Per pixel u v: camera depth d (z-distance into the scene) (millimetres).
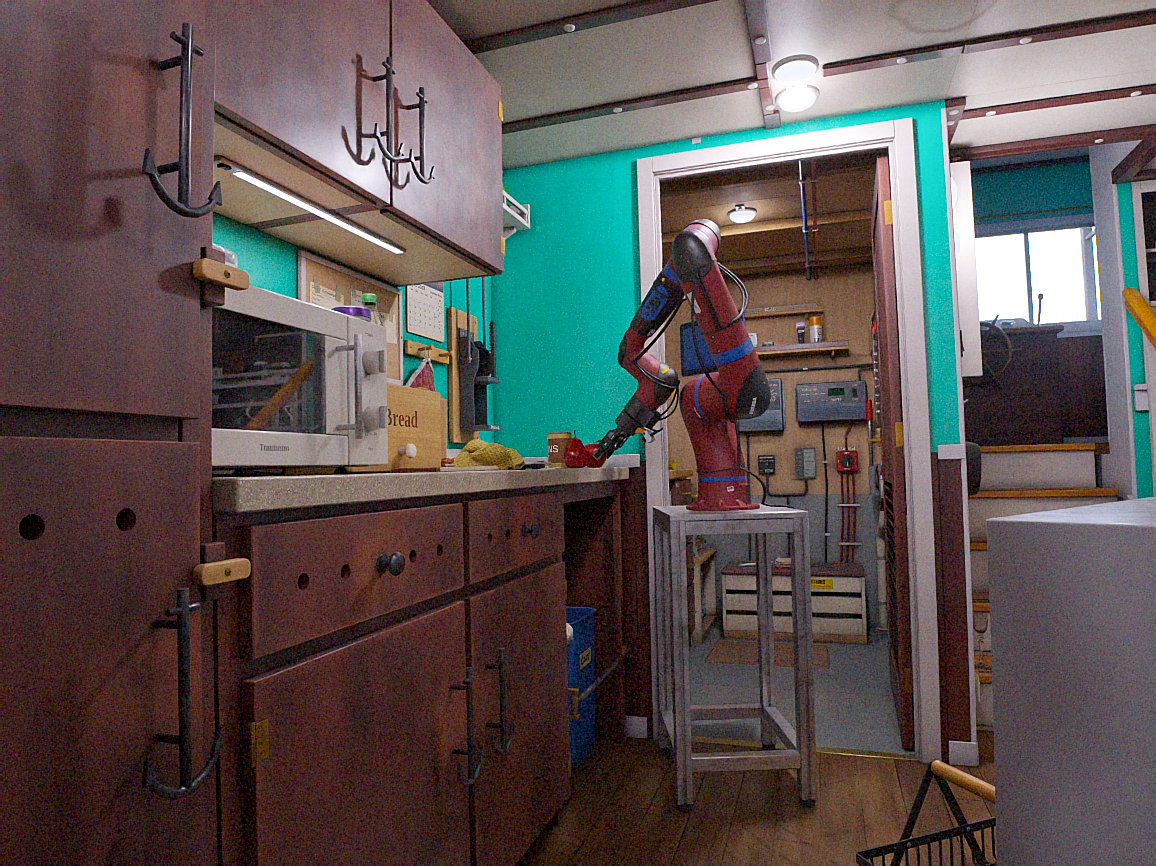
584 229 2514
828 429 3994
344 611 971
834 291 4009
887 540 2847
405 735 1098
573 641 2156
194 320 751
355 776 977
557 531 1766
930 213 2162
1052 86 2081
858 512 3929
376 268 1834
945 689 2104
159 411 706
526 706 1544
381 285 1926
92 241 643
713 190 2750
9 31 575
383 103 1375
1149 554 447
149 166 661
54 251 609
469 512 1330
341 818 944
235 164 1180
